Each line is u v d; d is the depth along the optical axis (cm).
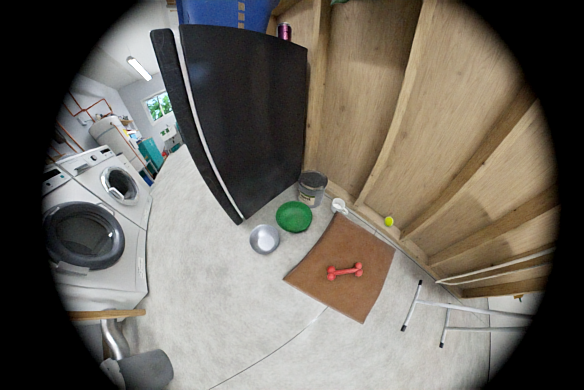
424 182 32.0
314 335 26.6
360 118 39.7
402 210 49.8
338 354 17.6
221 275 41.6
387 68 13.4
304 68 24.8
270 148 45.5
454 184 16.8
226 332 21.3
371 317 29.3
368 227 63.0
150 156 77.9
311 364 14.5
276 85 25.6
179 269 35.1
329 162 71.3
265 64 16.3
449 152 15.2
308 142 61.5
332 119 49.9
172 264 34.9
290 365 13.9
